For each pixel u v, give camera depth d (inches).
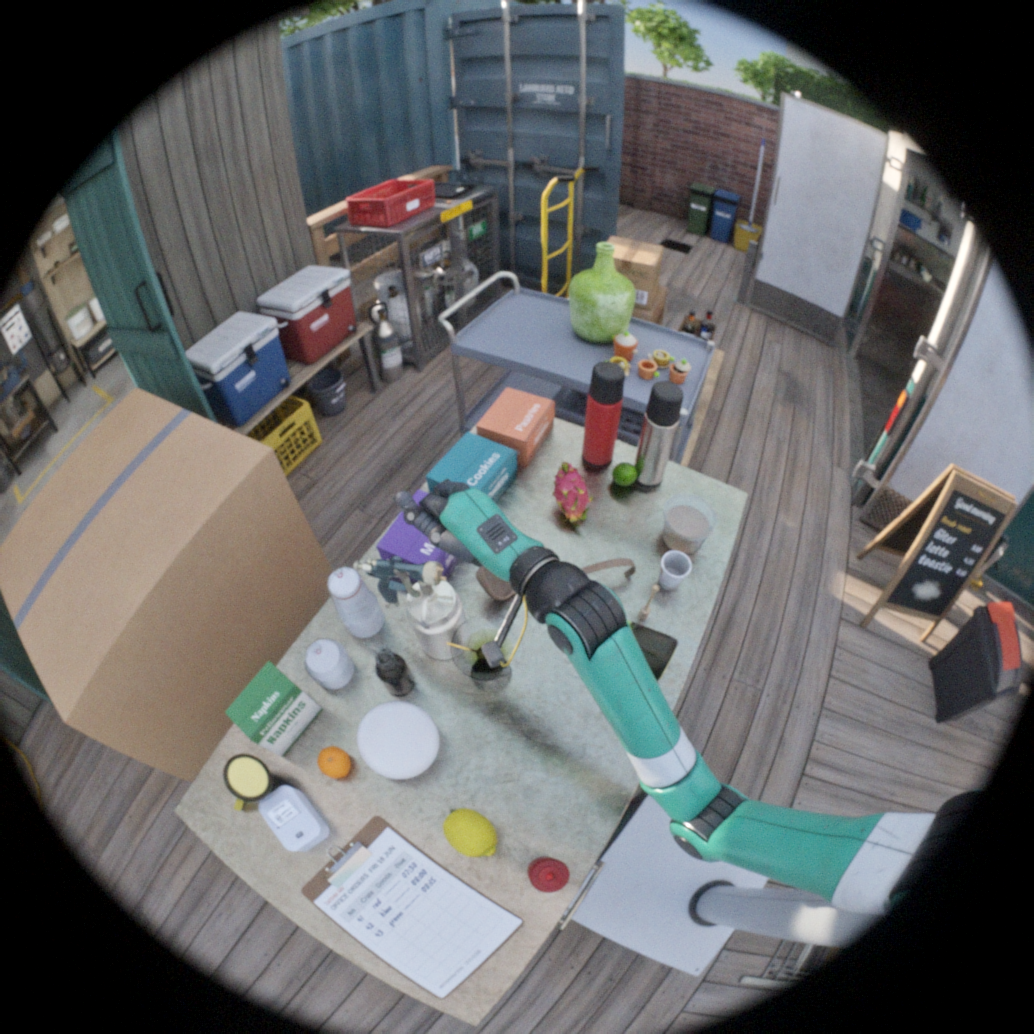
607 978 40.50
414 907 24.31
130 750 36.14
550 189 83.16
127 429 51.38
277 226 80.28
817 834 13.82
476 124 102.00
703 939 35.28
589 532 42.73
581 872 26.00
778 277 120.28
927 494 55.69
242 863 25.14
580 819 28.42
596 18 63.34
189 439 48.88
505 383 77.96
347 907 23.92
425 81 94.17
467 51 82.83
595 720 32.83
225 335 73.51
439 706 33.76
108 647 32.87
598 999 38.26
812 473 91.98
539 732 32.46
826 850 12.61
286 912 23.14
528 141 98.96
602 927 37.96
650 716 20.93
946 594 58.80
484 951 22.27
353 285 110.05
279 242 82.98
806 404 106.00
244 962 38.56
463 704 33.85
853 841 11.75
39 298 93.52
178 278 66.36
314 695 34.06
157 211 54.78
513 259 127.31
